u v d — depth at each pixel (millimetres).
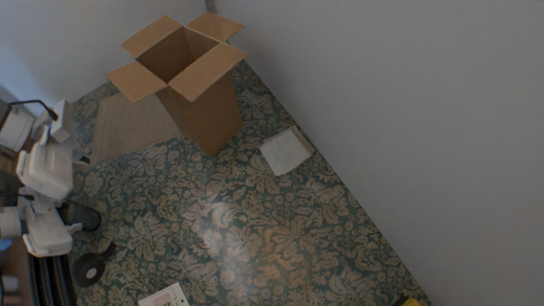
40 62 500
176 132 589
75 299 336
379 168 349
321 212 470
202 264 412
